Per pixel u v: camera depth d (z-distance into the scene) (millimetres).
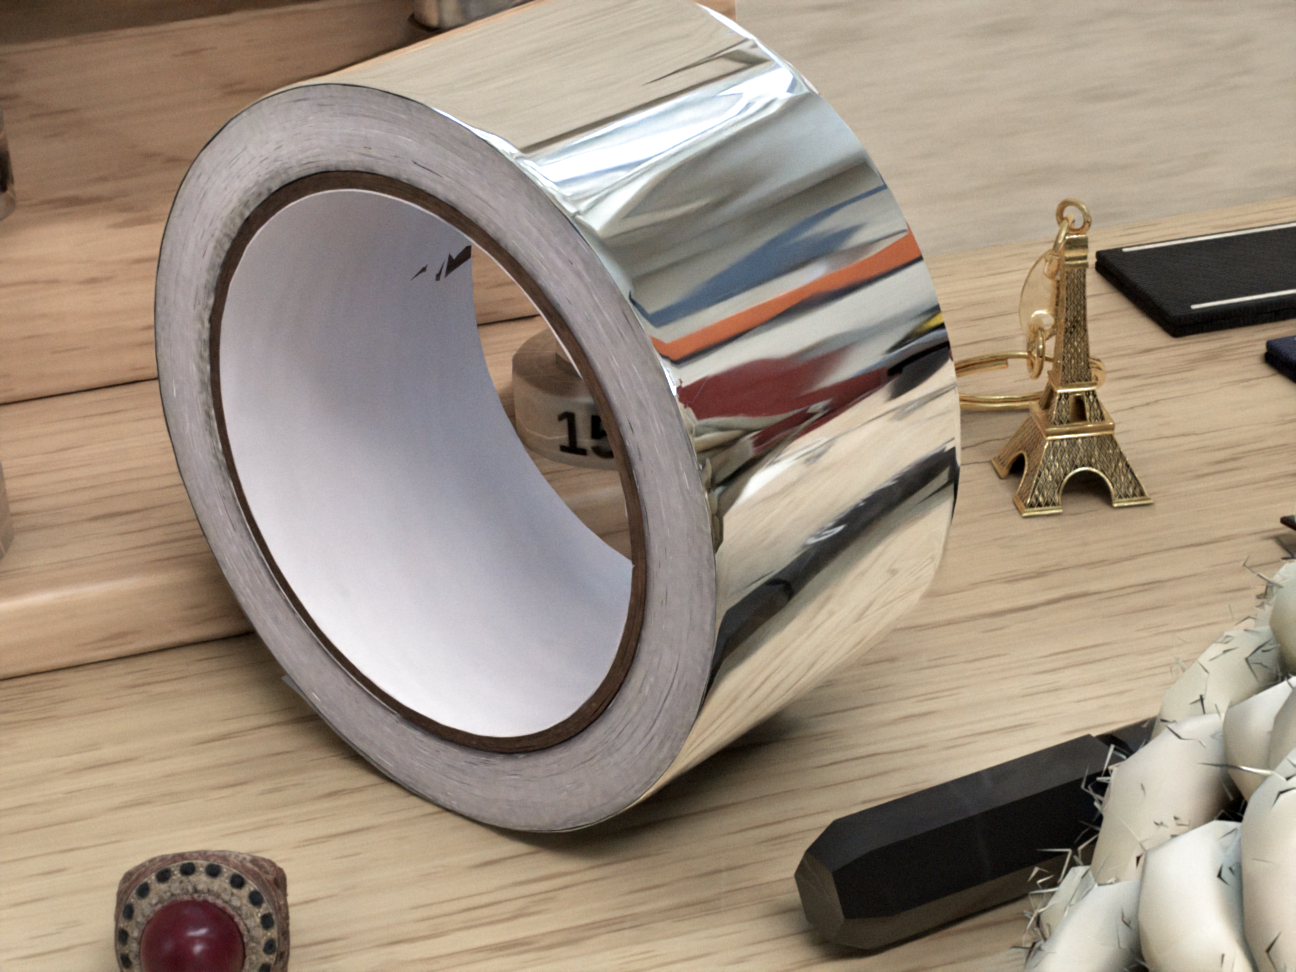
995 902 366
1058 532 465
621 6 378
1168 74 587
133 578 438
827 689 423
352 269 408
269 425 406
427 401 427
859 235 363
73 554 445
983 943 363
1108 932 216
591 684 393
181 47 483
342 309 411
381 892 380
